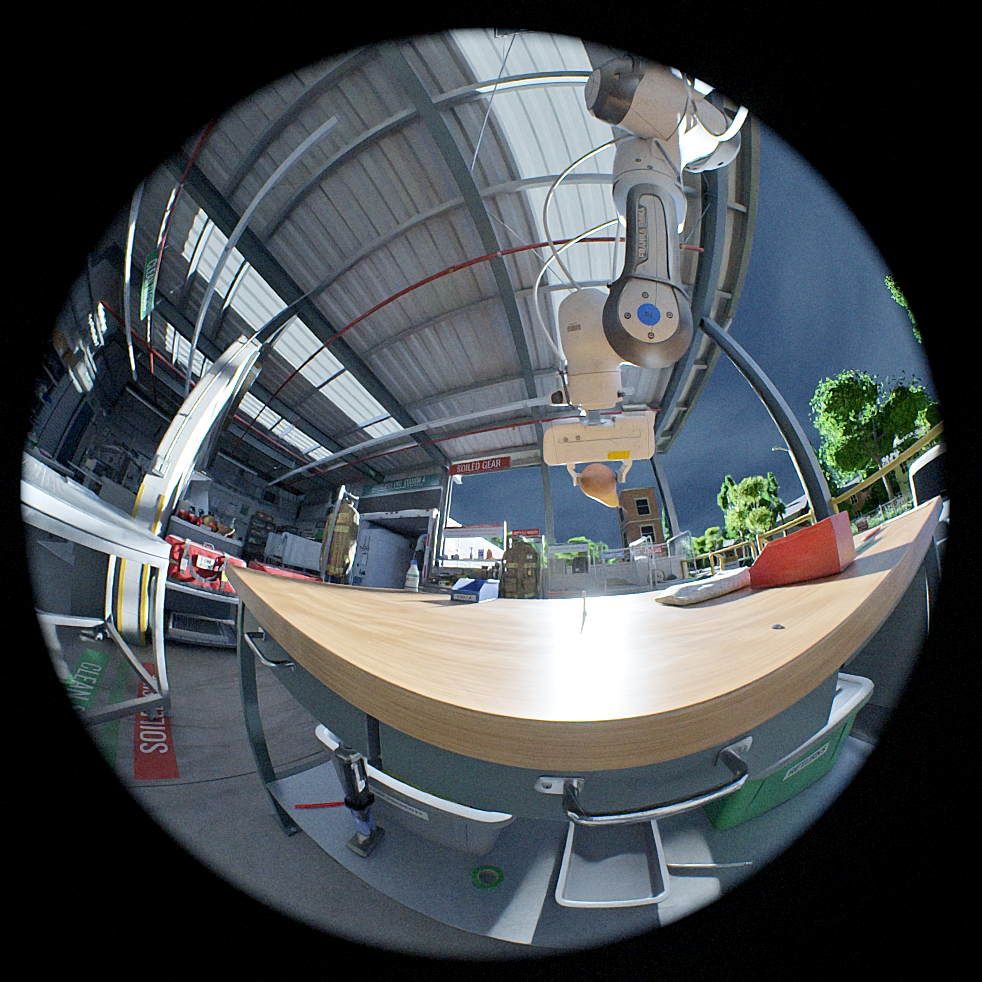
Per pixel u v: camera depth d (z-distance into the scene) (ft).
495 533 13.121
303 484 23.960
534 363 9.349
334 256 3.931
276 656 0.578
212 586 2.288
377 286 5.588
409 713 0.253
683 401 9.549
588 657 0.446
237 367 2.756
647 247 0.296
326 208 2.027
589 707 0.219
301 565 11.360
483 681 0.346
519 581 9.683
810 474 1.488
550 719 0.205
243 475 16.443
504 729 0.209
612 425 0.968
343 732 0.367
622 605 1.357
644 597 1.642
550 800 0.174
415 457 17.654
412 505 16.579
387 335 7.780
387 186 1.990
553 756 0.167
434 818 0.380
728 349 3.534
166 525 1.777
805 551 0.278
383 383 10.547
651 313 0.402
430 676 0.349
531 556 9.942
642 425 0.930
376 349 7.880
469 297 6.409
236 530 14.561
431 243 4.354
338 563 6.333
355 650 0.404
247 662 0.707
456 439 15.456
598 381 0.841
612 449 1.044
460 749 0.205
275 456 15.006
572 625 0.881
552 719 0.204
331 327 6.381
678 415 10.683
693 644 0.334
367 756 0.316
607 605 1.476
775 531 2.810
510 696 0.284
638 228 0.269
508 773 0.242
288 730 1.259
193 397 1.789
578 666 0.396
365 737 0.351
